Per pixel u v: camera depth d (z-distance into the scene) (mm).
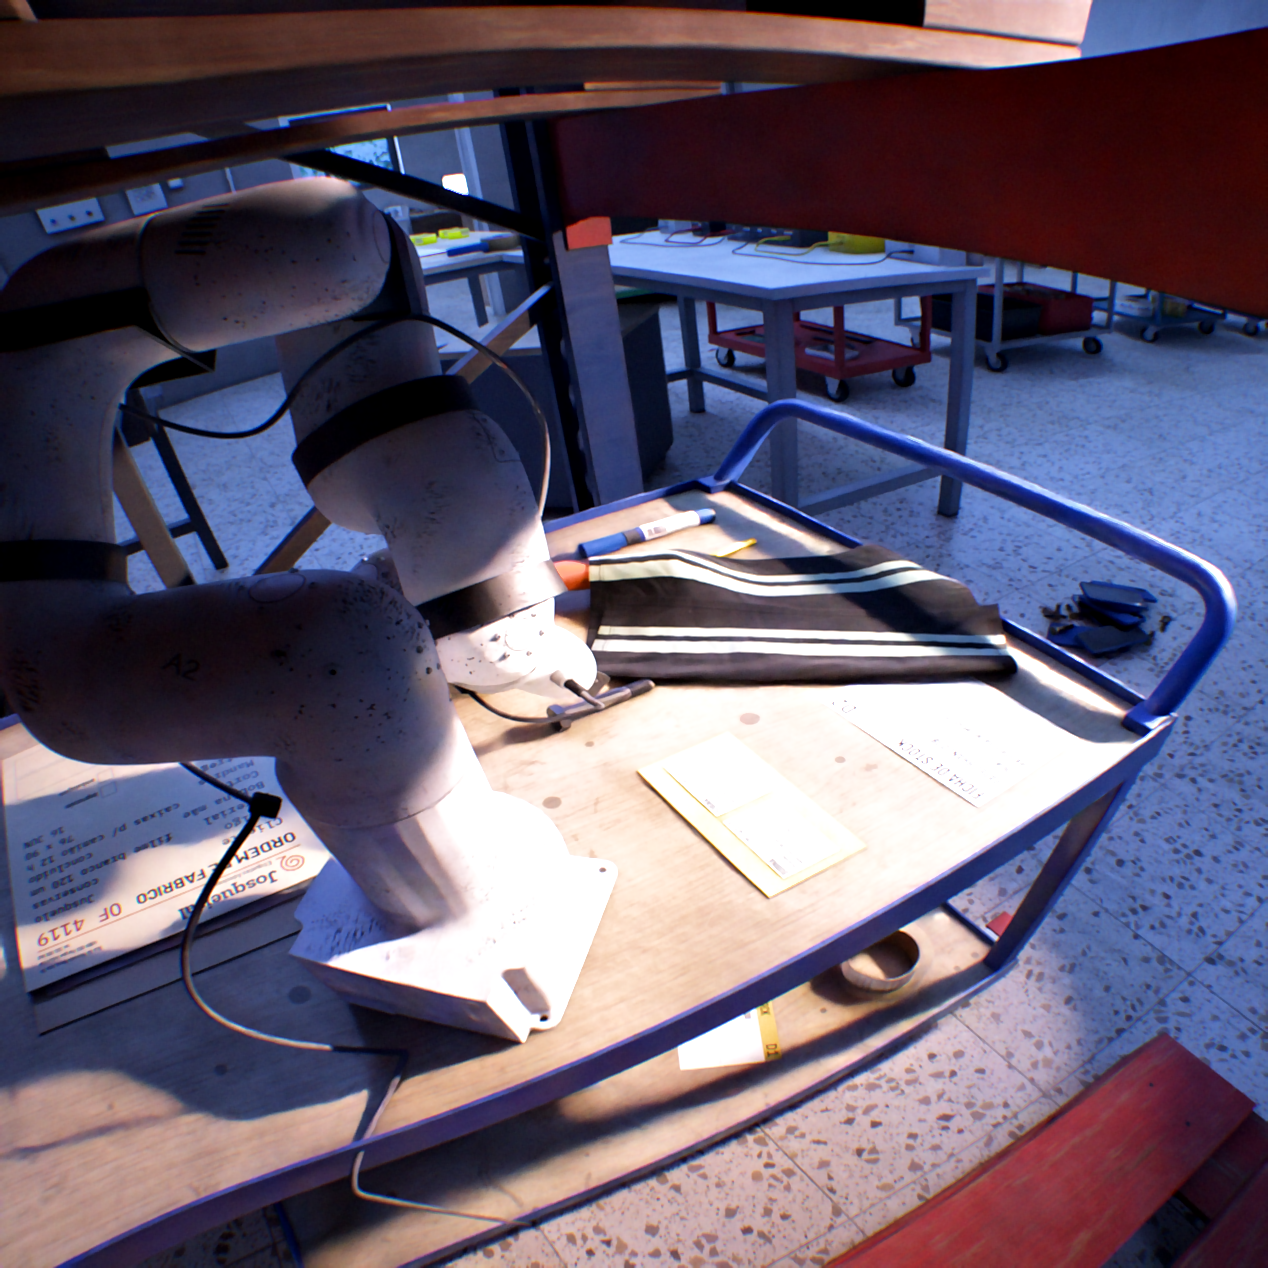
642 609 685
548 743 574
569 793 533
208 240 244
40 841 507
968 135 368
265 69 210
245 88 229
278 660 252
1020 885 1108
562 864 398
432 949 359
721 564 725
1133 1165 618
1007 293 3151
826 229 515
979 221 407
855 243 1653
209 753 273
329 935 367
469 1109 340
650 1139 708
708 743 558
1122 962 963
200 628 255
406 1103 350
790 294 1352
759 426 852
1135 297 4004
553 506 2254
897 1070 887
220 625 255
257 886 471
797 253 1665
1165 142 285
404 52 226
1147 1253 637
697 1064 783
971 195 397
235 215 244
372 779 287
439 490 354
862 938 433
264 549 2229
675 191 621
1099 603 1593
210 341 286
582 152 692
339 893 389
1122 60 278
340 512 390
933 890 442
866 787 513
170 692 252
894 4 307
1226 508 2001
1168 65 265
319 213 248
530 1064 370
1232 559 1778
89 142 269
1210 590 502
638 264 1668
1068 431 2490
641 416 2111
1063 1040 879
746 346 2969
